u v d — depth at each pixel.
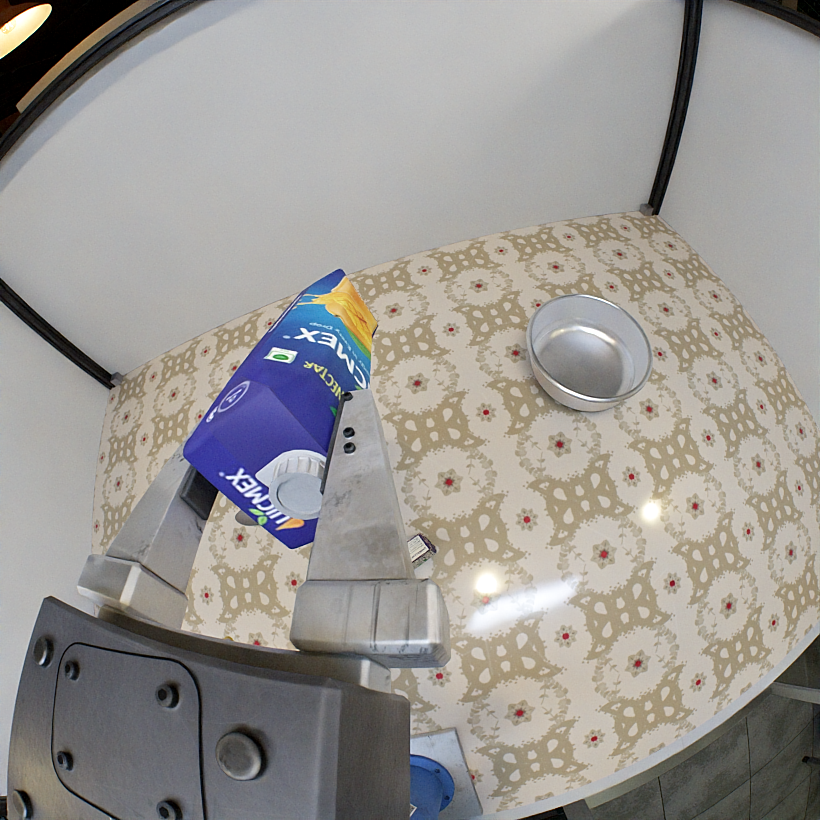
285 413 0.074
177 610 0.064
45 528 0.455
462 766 0.318
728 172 0.450
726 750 0.543
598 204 0.739
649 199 0.730
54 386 0.578
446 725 0.366
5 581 0.300
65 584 0.453
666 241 0.702
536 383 0.584
